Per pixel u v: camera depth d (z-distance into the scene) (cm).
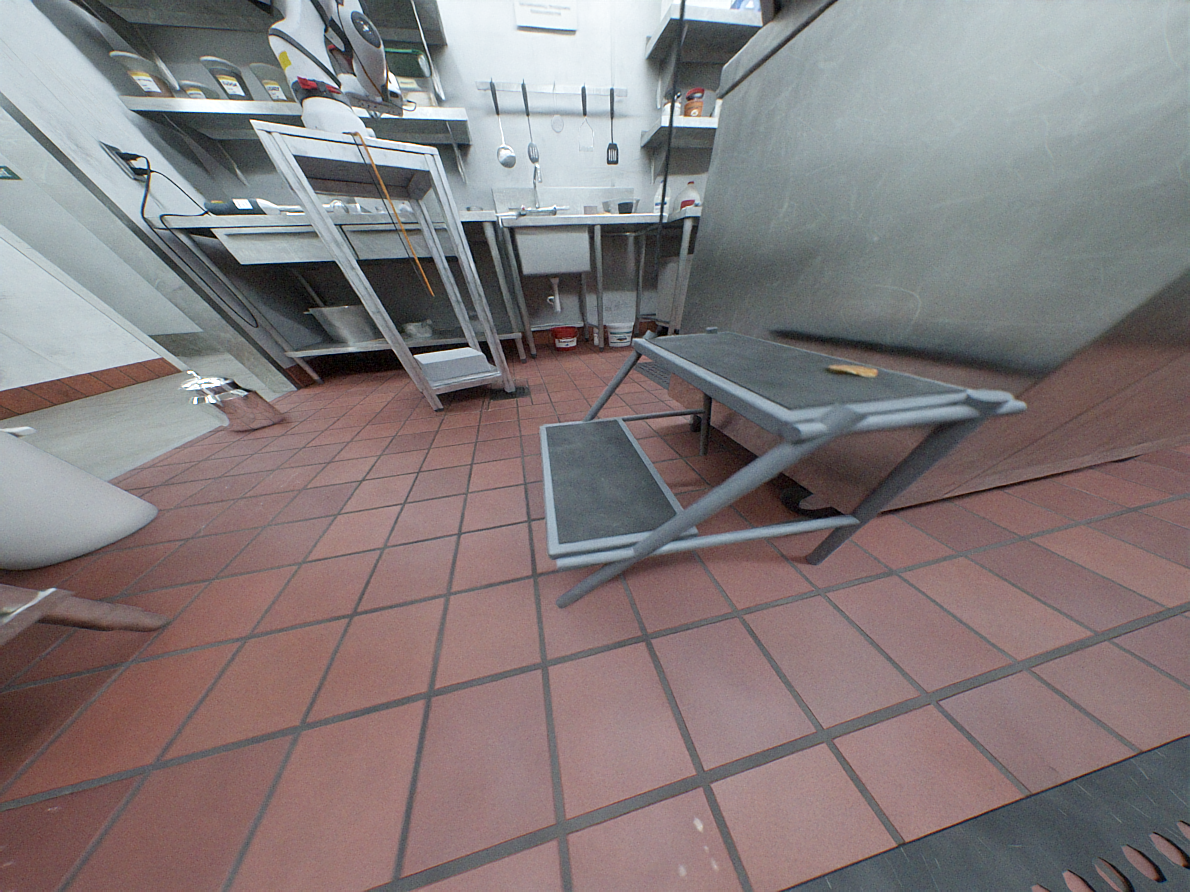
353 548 58.4
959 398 22.5
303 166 77.5
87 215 99.7
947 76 25.8
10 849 27.7
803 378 27.8
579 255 160.5
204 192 136.2
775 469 22.5
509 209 166.2
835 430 19.7
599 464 48.3
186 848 27.3
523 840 26.7
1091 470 68.0
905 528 55.9
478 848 26.4
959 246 27.6
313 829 27.9
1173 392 34.3
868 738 31.3
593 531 35.4
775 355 35.8
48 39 96.1
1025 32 21.8
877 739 31.2
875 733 31.6
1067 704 32.9
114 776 31.7
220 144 135.7
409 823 27.9
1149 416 39.2
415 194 94.6
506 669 38.7
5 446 52.0
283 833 27.7
